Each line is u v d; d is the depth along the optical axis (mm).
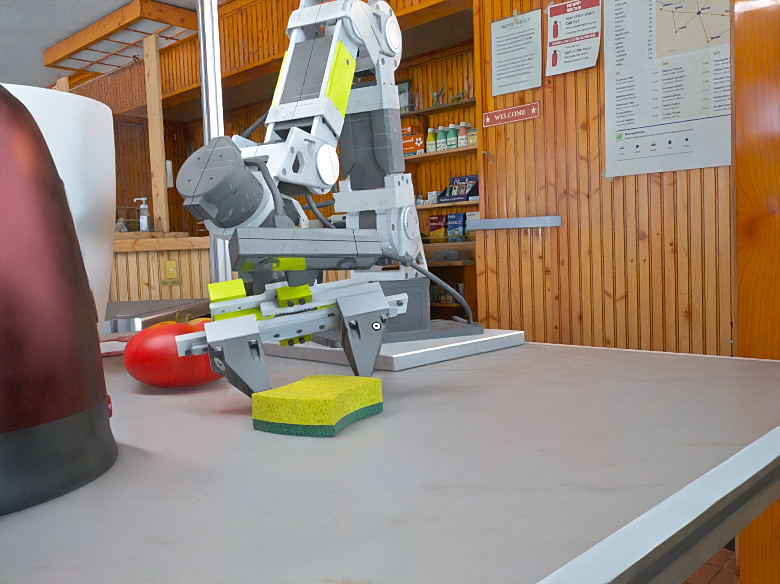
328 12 761
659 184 2437
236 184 599
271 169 645
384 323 606
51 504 377
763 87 1115
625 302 2553
